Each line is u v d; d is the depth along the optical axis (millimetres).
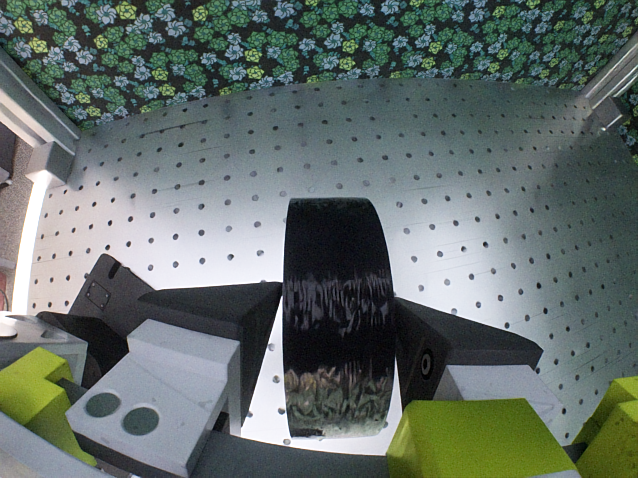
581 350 198
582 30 223
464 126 283
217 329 55
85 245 229
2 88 157
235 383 53
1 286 985
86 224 237
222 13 200
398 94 296
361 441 180
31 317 135
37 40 160
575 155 279
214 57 243
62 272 219
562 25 221
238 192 250
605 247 235
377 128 277
